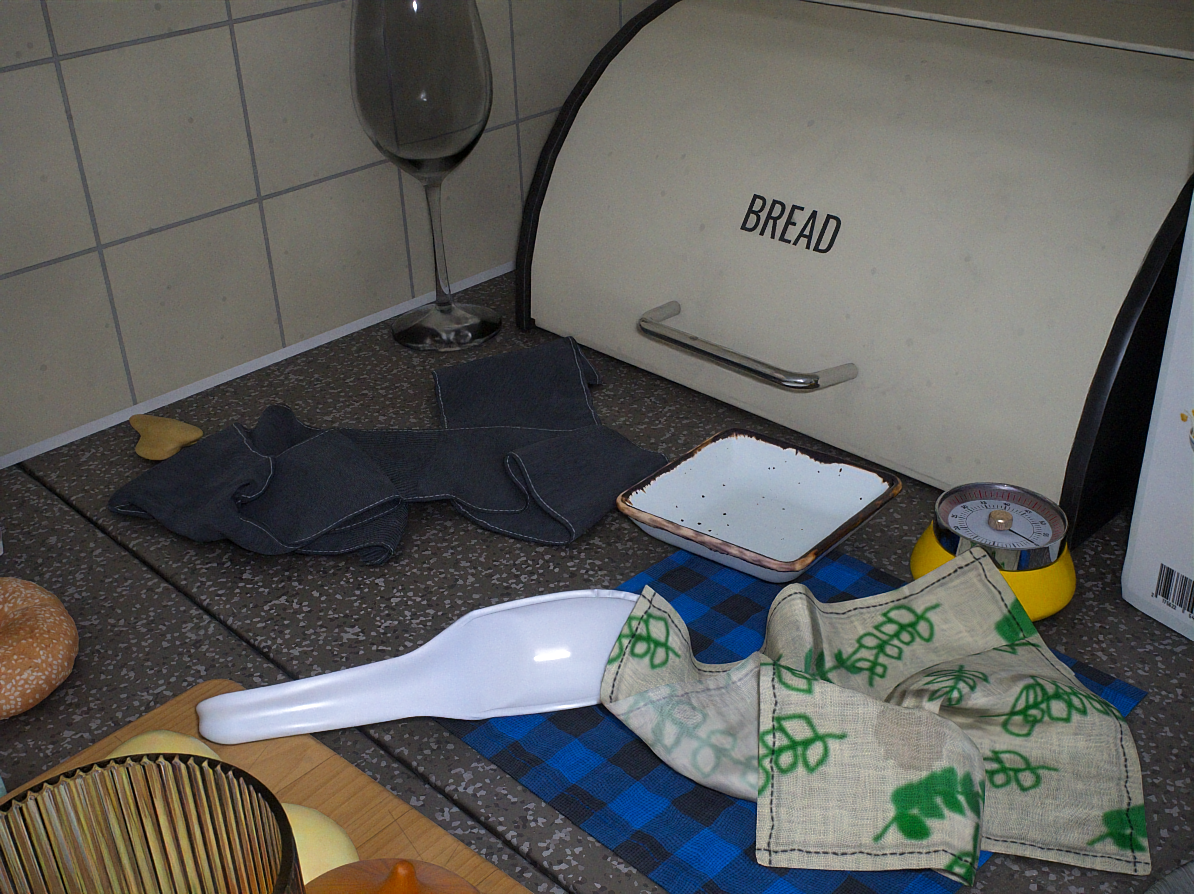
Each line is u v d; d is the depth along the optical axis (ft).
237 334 2.659
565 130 2.694
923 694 1.606
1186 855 1.525
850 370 2.222
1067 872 1.511
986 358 2.077
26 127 2.238
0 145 2.219
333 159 2.680
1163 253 1.925
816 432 2.351
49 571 2.106
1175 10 2.466
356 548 2.090
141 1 2.304
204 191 2.505
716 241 2.424
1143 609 1.906
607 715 1.760
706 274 2.436
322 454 2.284
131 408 2.546
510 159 3.007
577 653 1.815
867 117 2.319
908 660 1.818
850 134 2.321
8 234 2.276
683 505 2.127
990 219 2.110
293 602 2.011
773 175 2.374
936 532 1.907
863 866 1.493
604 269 2.607
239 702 1.595
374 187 2.773
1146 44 2.262
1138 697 1.752
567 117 2.691
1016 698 1.630
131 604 2.022
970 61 2.329
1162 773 1.638
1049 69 2.248
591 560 2.077
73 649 1.868
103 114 2.323
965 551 1.857
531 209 2.710
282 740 1.640
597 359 2.685
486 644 1.764
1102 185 2.036
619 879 1.526
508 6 2.861
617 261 2.581
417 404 2.547
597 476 2.207
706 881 1.514
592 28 3.049
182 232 2.502
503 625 1.781
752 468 2.217
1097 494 2.030
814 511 2.121
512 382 2.530
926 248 2.161
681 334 2.330
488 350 2.740
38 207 2.297
